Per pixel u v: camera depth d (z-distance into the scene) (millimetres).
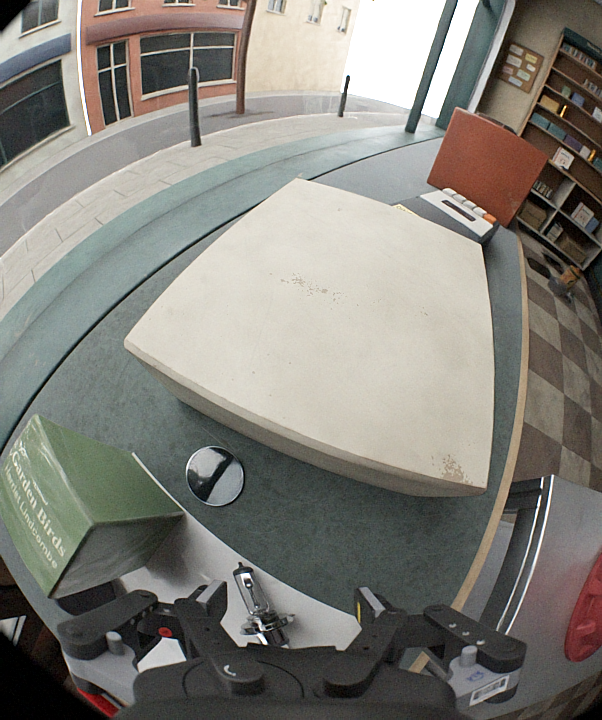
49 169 1813
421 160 765
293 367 133
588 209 1511
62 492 52
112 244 291
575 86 872
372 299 171
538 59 901
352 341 149
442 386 143
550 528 160
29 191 1372
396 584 140
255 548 144
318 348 143
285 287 164
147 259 285
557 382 1014
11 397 125
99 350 201
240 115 3122
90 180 1463
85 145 2440
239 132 2374
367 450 115
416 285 189
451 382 145
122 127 3064
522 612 103
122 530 72
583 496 181
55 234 980
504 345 311
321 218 219
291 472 187
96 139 2631
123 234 307
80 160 1884
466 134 454
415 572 147
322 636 103
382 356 147
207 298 148
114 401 179
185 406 197
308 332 147
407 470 112
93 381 181
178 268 285
